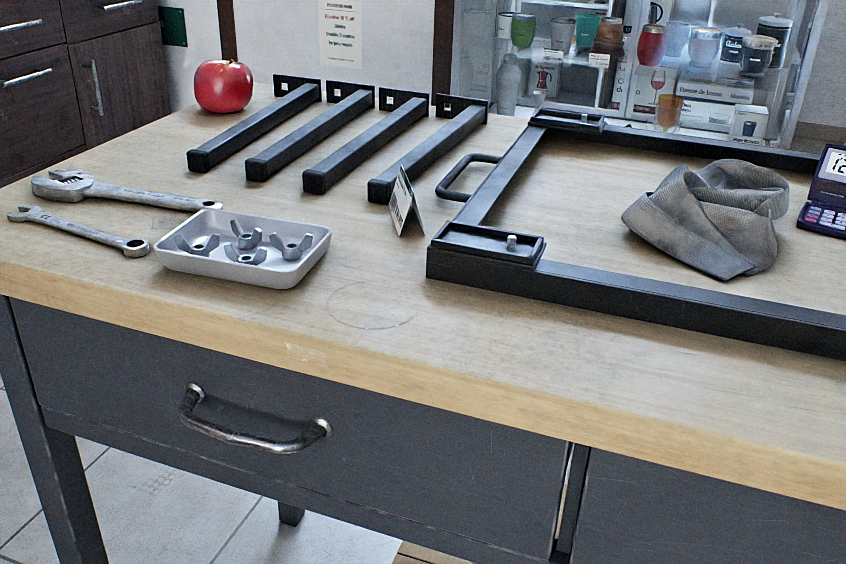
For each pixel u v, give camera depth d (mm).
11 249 649
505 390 505
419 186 803
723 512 539
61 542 892
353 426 629
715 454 471
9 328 733
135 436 750
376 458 637
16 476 1610
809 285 637
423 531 665
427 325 563
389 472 640
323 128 911
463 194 745
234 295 592
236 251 620
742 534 542
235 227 658
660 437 479
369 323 563
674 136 903
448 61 2293
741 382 512
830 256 687
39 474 838
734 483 524
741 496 527
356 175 825
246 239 650
